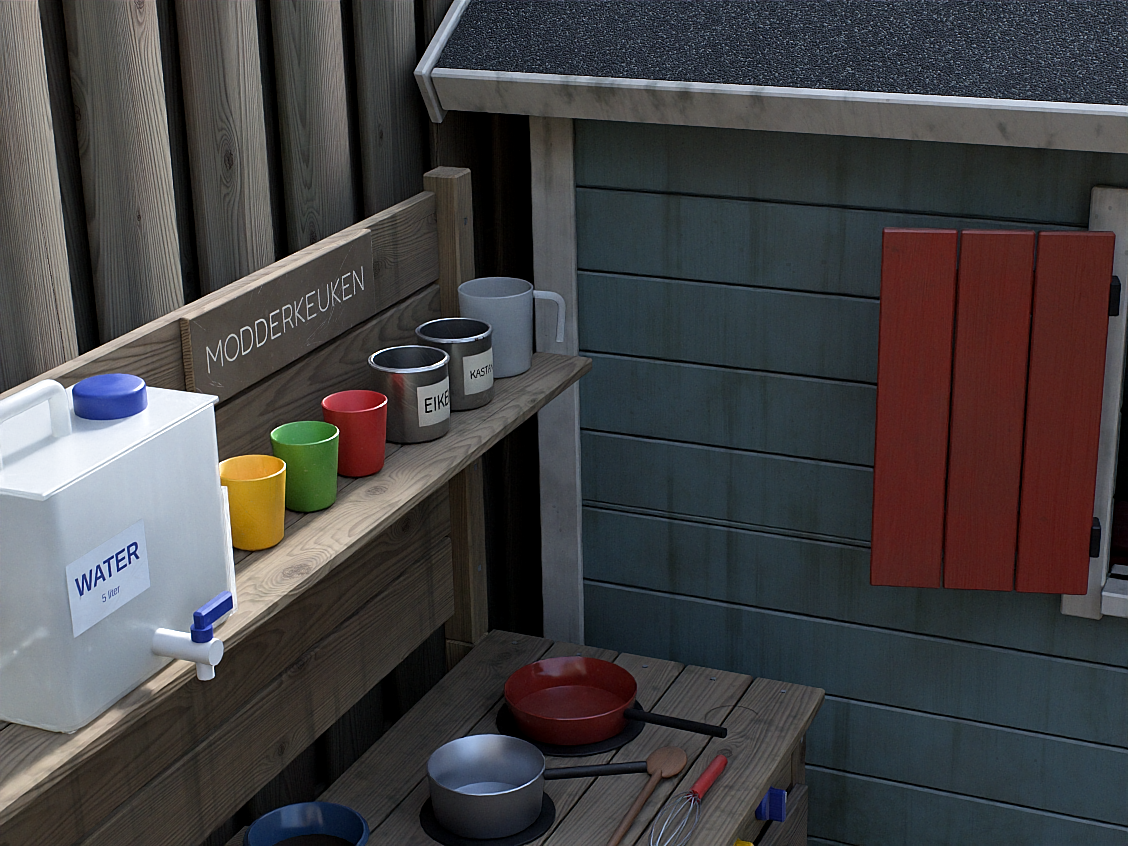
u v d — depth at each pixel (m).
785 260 2.426
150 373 1.831
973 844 2.589
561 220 2.518
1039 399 2.260
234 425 1.976
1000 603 2.460
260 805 2.327
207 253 2.084
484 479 2.803
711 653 2.657
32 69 1.784
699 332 2.507
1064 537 2.314
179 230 2.084
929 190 2.322
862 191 2.356
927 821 2.606
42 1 1.834
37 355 1.840
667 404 2.560
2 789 1.438
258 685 2.082
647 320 2.532
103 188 1.902
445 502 2.450
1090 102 2.101
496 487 2.923
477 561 2.499
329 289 2.091
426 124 2.575
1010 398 2.265
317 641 2.189
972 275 2.221
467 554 2.480
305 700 2.180
